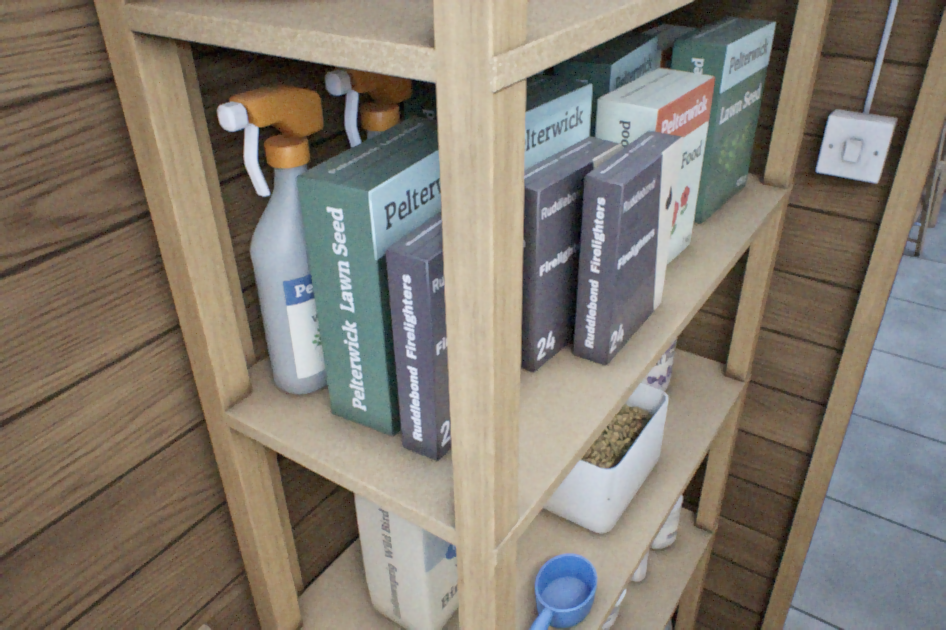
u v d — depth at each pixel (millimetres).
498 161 412
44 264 605
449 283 467
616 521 1049
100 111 607
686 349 1461
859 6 1046
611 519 1029
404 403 638
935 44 988
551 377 750
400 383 628
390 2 508
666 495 1102
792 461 1441
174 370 745
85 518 708
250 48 471
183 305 666
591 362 770
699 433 1214
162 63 559
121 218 650
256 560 832
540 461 650
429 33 426
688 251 969
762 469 1489
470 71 388
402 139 648
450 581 887
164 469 771
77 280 632
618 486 1004
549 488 628
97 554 731
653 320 834
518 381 518
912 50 1034
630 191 678
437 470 643
